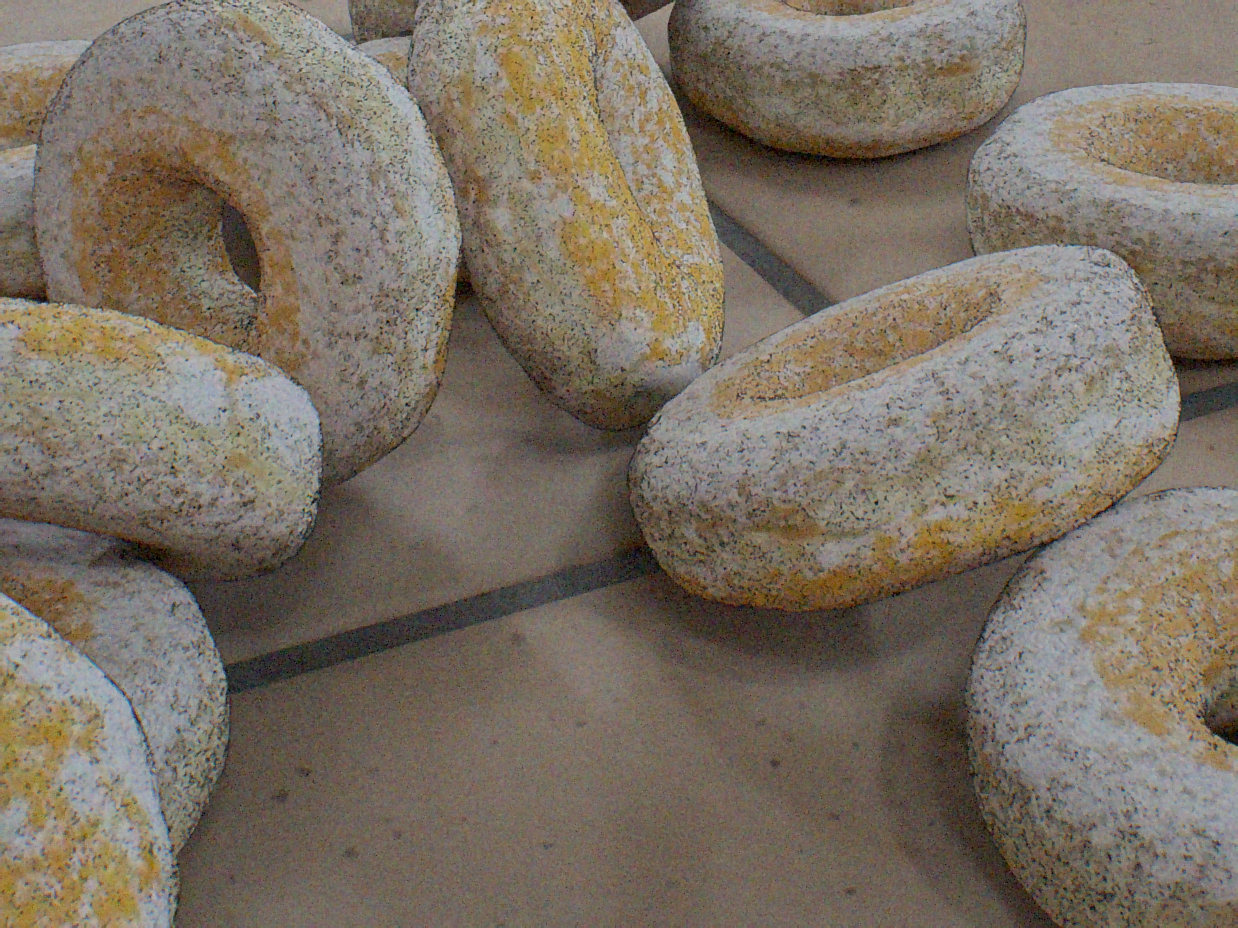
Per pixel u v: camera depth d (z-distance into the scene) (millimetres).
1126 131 509
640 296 412
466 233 409
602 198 410
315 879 334
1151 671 324
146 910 270
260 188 391
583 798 349
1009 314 368
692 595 399
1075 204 467
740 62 563
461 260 413
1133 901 295
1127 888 296
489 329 491
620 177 418
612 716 368
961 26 564
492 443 447
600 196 410
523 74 412
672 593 400
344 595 400
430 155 396
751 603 367
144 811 276
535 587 405
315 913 327
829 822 343
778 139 565
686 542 368
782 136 563
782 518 349
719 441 364
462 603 401
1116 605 337
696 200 468
